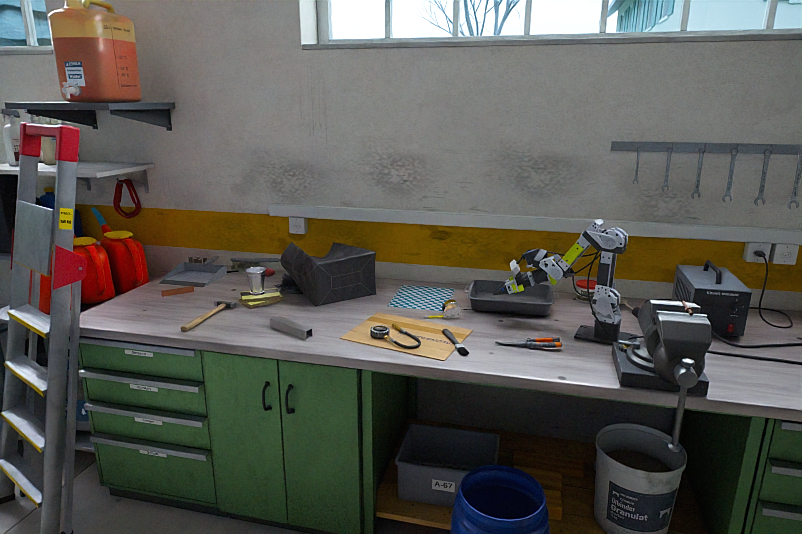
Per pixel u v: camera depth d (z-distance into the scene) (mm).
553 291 2448
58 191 2068
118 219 3134
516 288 2184
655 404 1787
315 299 2432
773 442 1730
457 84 2496
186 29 2731
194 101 2825
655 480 1965
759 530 1820
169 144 2927
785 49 2167
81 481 2659
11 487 2514
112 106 2441
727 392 1730
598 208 2496
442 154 2598
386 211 2698
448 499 2254
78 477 2687
